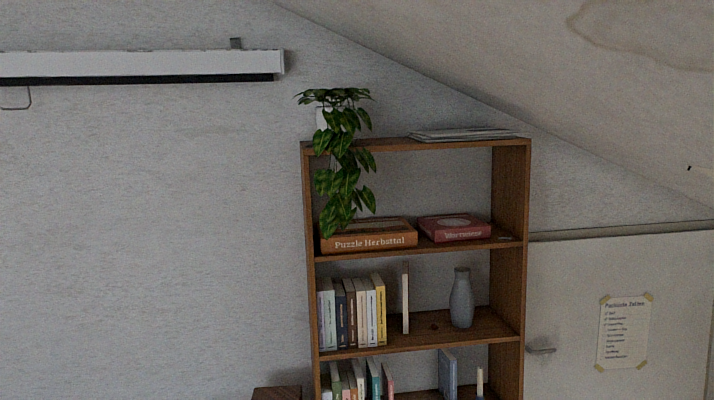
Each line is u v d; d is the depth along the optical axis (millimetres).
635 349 2070
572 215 1947
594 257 1961
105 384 1796
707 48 635
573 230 1947
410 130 1729
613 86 952
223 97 1668
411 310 1911
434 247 1603
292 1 1463
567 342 2017
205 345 1824
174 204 1711
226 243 1764
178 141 1673
